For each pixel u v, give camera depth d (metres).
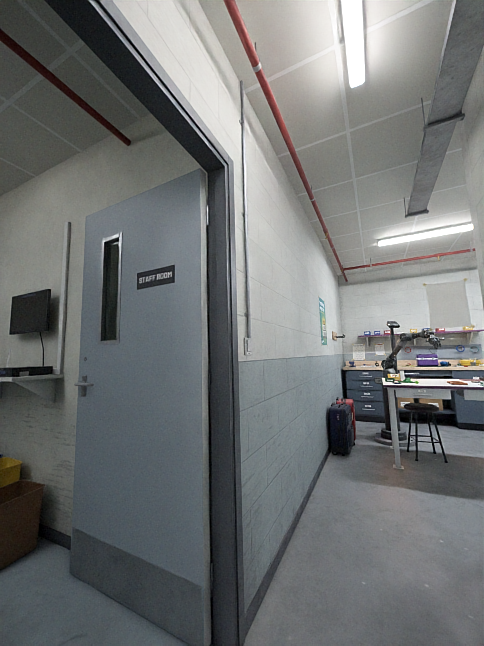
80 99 1.484
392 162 2.238
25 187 2.360
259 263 1.612
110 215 1.605
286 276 2.113
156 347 1.332
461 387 2.513
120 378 1.432
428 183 2.204
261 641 1.106
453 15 1.100
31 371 1.762
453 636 1.107
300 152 2.101
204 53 1.204
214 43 1.300
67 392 1.831
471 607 1.229
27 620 1.222
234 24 1.157
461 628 1.137
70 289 1.928
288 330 2.049
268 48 1.381
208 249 1.303
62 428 1.818
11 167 2.182
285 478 1.733
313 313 2.959
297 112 1.752
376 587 1.346
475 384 2.615
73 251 1.956
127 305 1.460
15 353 2.171
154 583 1.203
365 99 1.673
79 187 2.000
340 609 1.235
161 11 0.948
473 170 1.664
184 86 1.041
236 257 1.337
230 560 1.091
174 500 1.196
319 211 2.718
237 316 1.297
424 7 1.232
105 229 1.615
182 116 1.015
